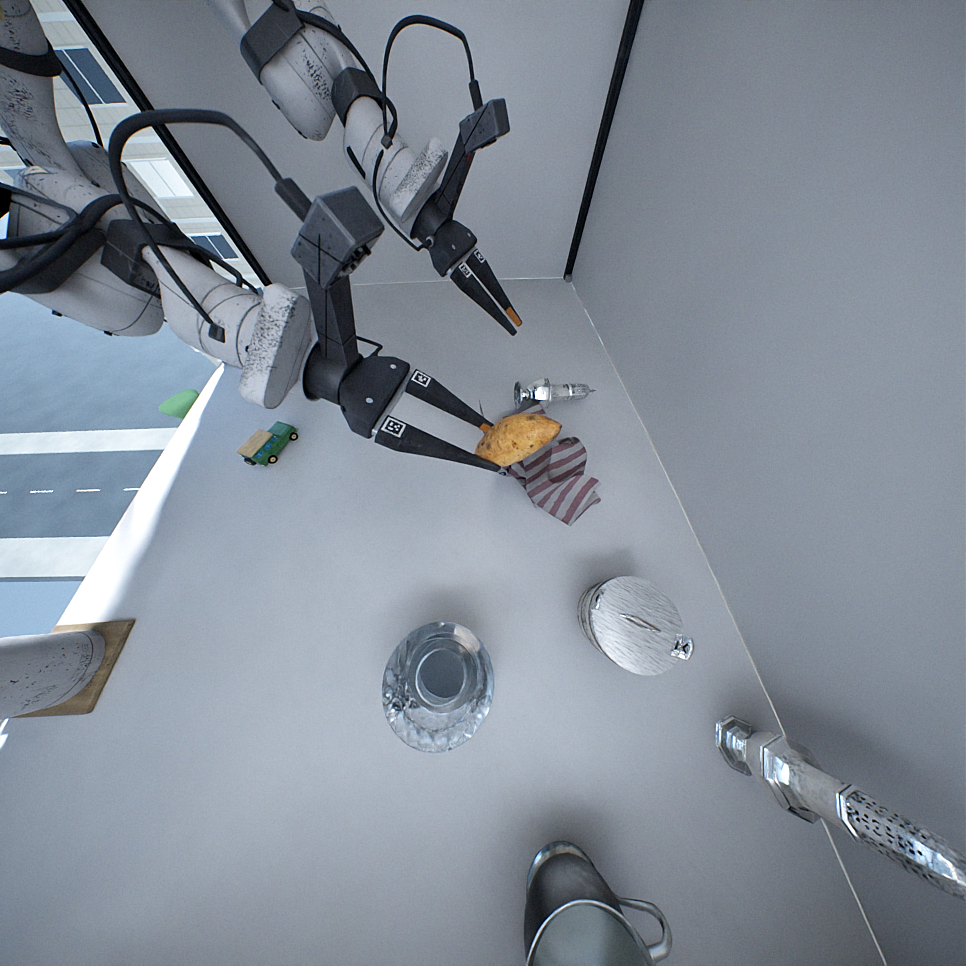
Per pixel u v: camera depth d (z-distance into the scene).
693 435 0.391
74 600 0.348
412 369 0.586
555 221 0.676
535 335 0.653
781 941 0.214
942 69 0.157
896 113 0.177
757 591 0.310
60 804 0.252
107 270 0.165
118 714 0.289
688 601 0.355
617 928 0.207
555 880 0.206
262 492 0.433
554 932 0.214
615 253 0.549
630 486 0.443
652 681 0.310
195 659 0.317
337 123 0.501
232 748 0.277
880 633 0.209
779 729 0.287
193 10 0.383
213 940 0.213
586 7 0.408
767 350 0.280
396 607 0.350
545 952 0.206
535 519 0.413
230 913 0.221
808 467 0.252
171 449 0.477
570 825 0.251
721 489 0.351
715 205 0.322
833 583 0.238
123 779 0.263
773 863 0.237
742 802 0.258
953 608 0.172
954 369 0.166
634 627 0.280
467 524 0.409
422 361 0.600
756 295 0.286
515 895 0.229
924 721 0.186
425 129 0.518
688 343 0.386
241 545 0.389
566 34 0.430
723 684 0.308
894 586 0.200
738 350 0.312
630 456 0.473
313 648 0.326
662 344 0.439
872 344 0.203
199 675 0.309
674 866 0.237
